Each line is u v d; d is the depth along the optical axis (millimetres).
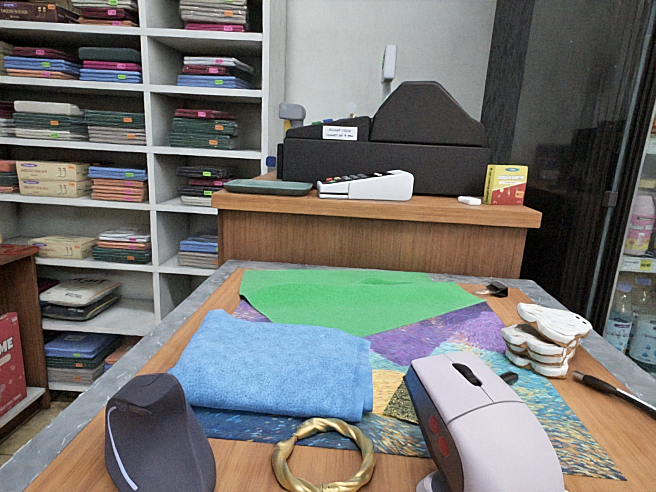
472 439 258
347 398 375
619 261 927
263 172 1496
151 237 1583
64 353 1741
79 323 1708
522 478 247
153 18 1459
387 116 896
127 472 295
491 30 1632
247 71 1575
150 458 296
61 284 1783
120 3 1422
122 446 310
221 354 411
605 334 1069
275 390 380
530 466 252
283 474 305
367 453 326
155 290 1631
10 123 1595
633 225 997
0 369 1536
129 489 285
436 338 547
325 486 294
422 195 938
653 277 1685
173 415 298
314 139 915
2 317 1550
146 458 296
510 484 245
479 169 901
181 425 301
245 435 354
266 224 826
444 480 275
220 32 1401
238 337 449
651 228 996
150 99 1469
